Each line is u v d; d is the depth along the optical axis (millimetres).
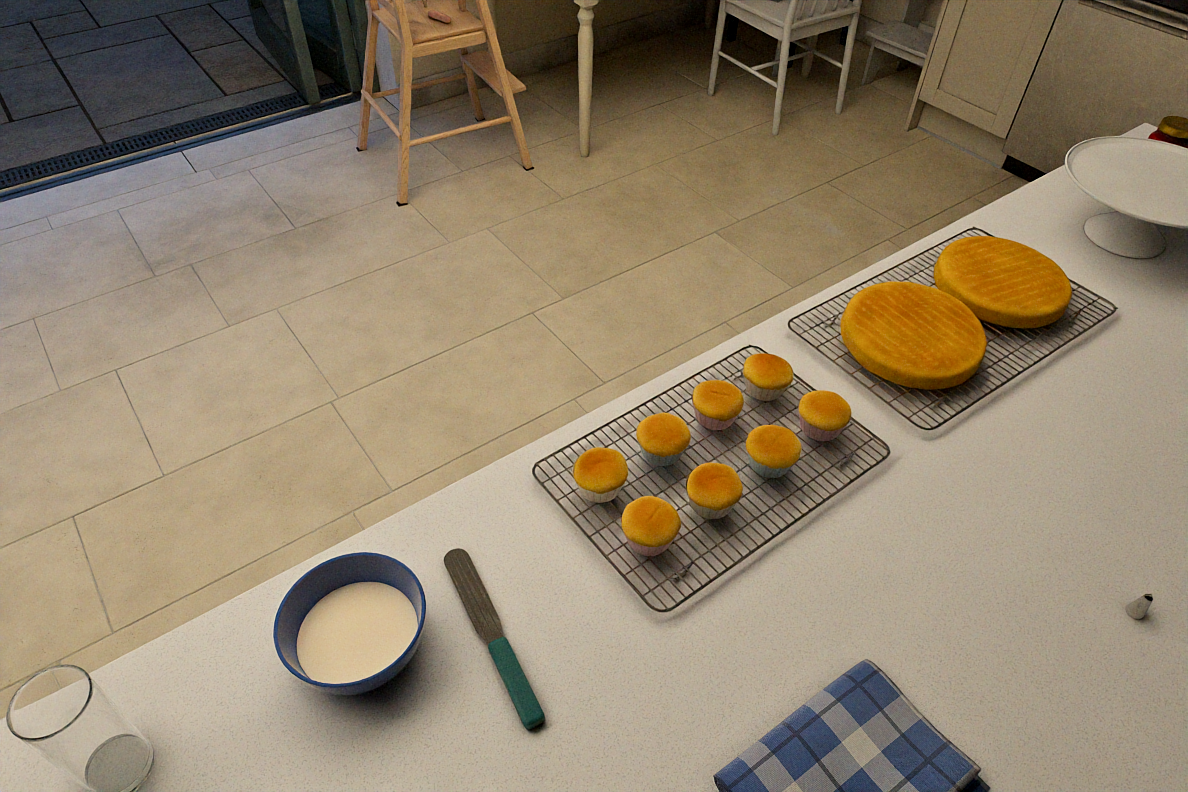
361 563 874
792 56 3580
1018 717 821
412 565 938
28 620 1876
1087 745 802
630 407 1117
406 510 992
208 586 1943
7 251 2867
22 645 1833
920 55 3529
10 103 3641
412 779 773
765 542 946
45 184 3175
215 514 2090
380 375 2451
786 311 1263
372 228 2989
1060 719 820
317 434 2284
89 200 3099
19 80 3801
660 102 3710
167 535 2044
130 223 2996
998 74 3115
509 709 821
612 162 3335
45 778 771
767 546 961
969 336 1148
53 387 2402
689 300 2716
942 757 775
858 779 760
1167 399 1138
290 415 2333
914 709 814
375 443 2262
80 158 3316
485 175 3254
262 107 3651
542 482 1005
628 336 2586
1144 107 2737
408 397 2388
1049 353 1178
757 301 2716
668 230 2999
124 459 2213
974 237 1317
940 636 882
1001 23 3026
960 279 1236
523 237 2959
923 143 3470
